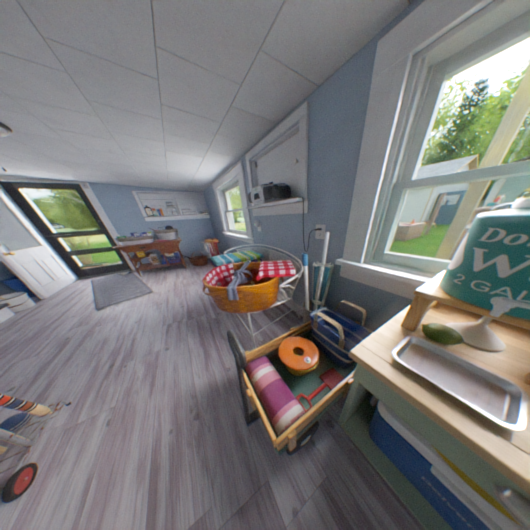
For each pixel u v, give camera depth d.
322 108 0.695
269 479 0.557
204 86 0.673
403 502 0.460
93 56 0.549
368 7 0.424
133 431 0.704
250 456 0.613
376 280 0.727
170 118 0.883
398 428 0.434
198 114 0.851
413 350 0.374
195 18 0.446
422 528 0.458
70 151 1.303
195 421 0.727
